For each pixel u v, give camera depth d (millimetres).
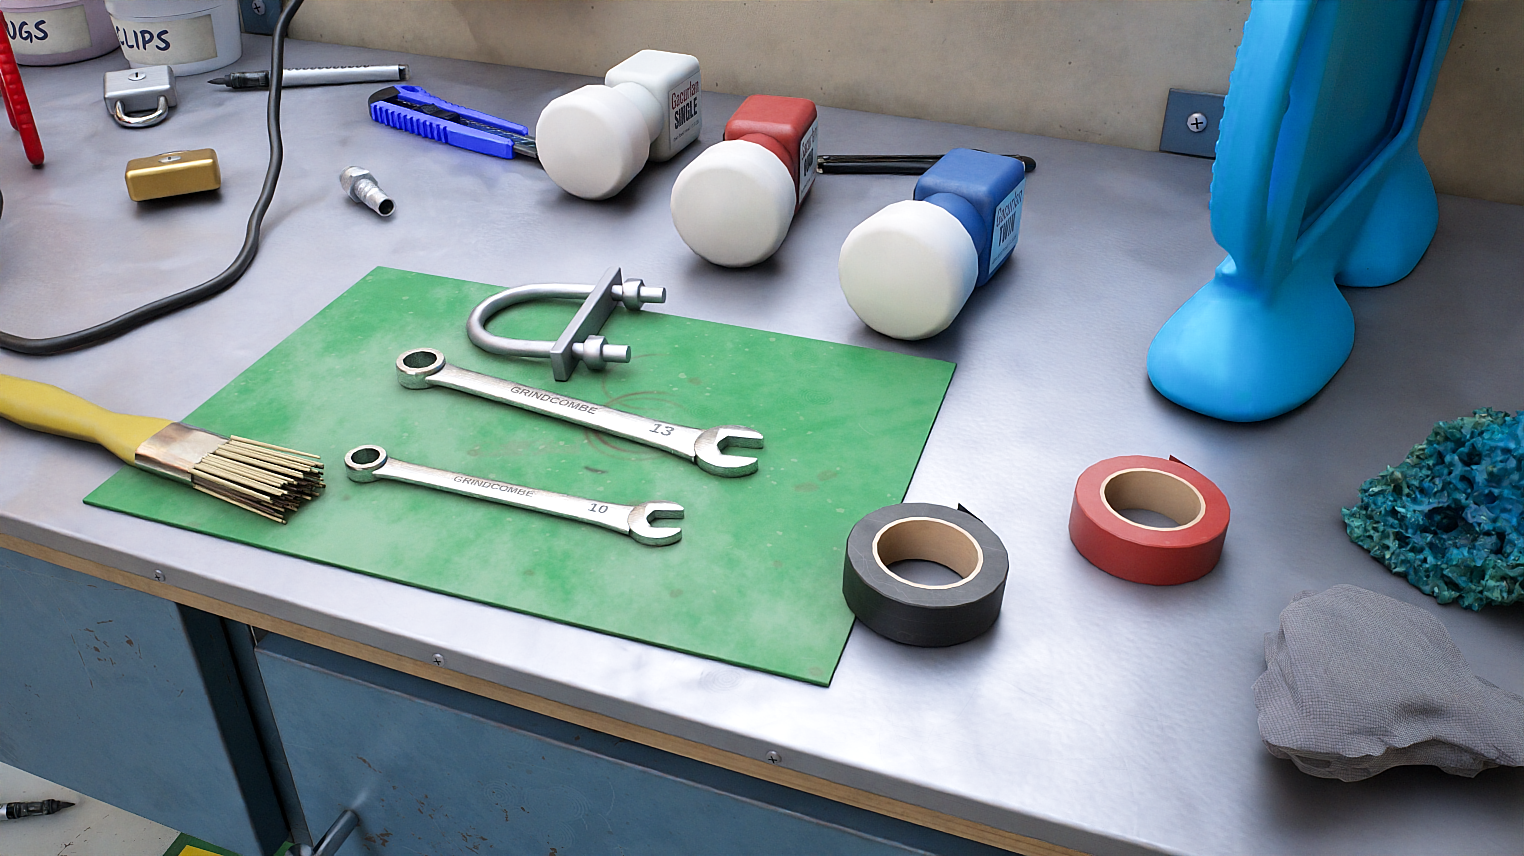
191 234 687
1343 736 353
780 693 407
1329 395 557
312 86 886
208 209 714
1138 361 580
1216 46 753
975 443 525
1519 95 708
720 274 649
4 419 535
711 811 442
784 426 531
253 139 803
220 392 550
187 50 894
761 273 650
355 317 606
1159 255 671
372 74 887
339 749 506
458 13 923
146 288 635
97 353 581
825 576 452
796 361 574
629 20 879
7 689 570
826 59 844
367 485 495
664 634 427
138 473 500
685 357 577
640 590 445
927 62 821
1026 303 625
